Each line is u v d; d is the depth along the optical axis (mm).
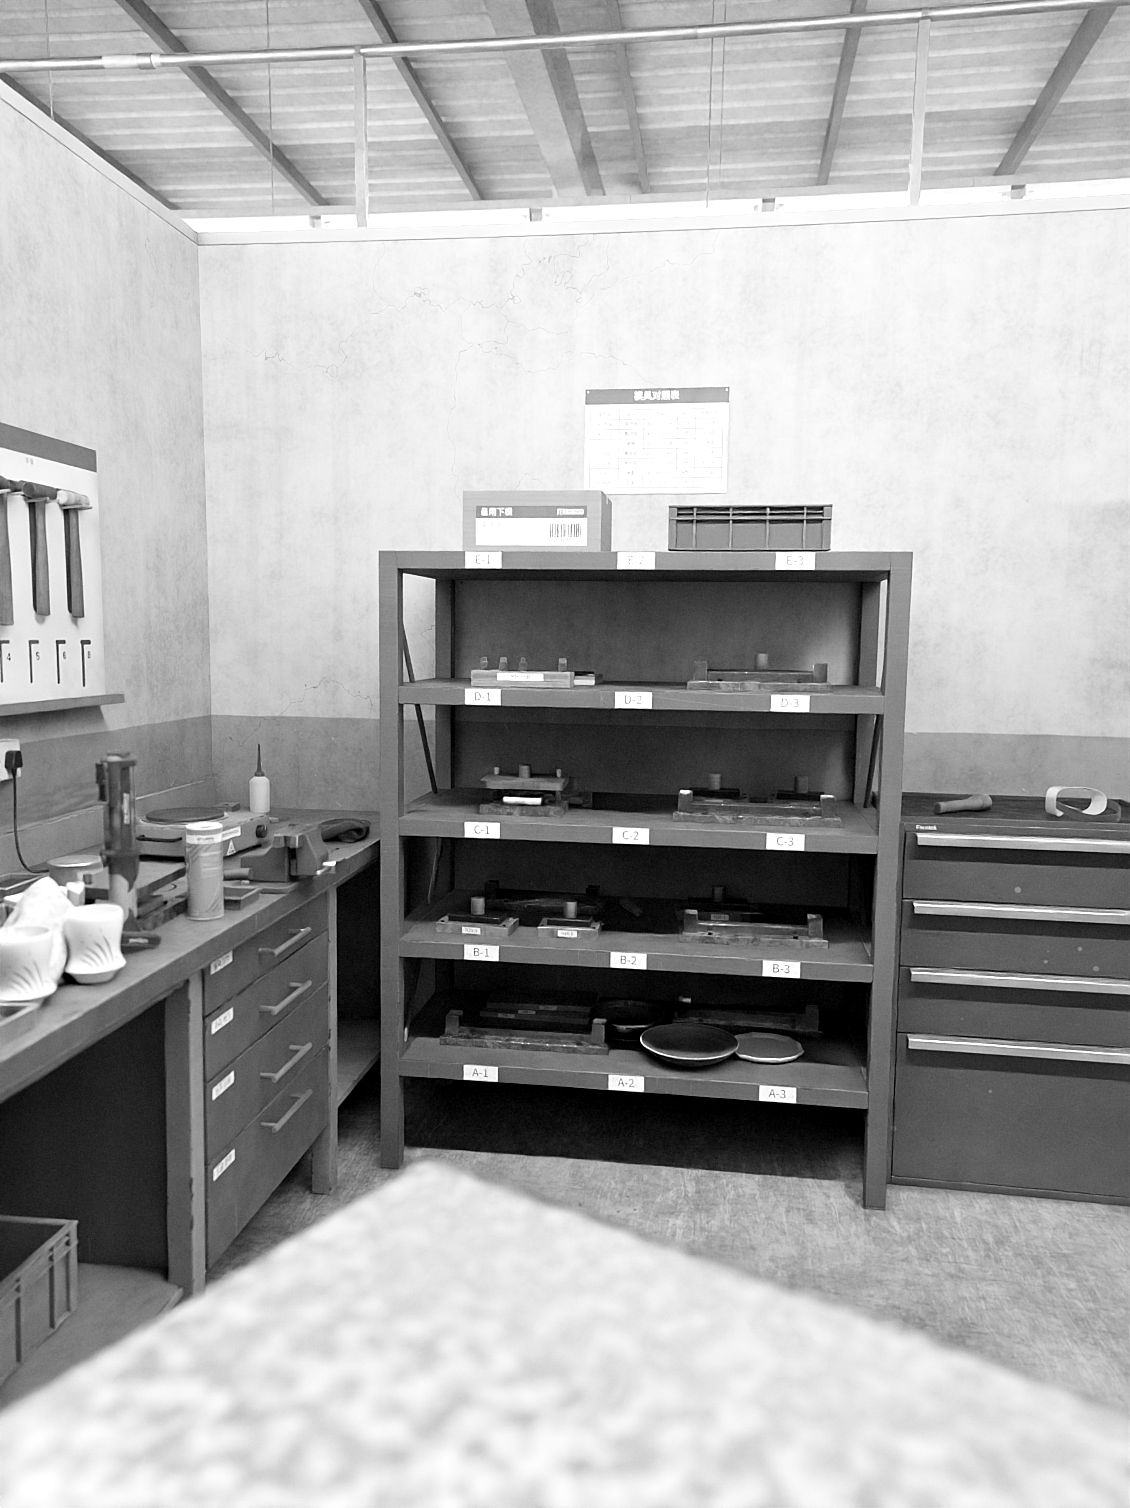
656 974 3440
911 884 2847
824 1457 623
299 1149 2612
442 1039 3040
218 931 2080
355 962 3573
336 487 3421
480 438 3344
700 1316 744
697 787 3190
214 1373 685
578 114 7440
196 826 2170
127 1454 621
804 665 3281
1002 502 3160
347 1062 3177
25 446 2576
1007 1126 2878
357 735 3494
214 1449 624
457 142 8355
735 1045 2957
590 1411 654
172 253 3251
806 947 2881
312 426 3412
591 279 3252
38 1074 1624
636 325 3248
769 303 3191
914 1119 2909
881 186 5994
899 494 3196
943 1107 2895
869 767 3054
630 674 3355
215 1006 2154
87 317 2838
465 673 3425
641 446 3277
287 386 3410
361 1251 816
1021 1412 663
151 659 3177
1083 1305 2435
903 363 3158
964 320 3125
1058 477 3133
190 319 3361
